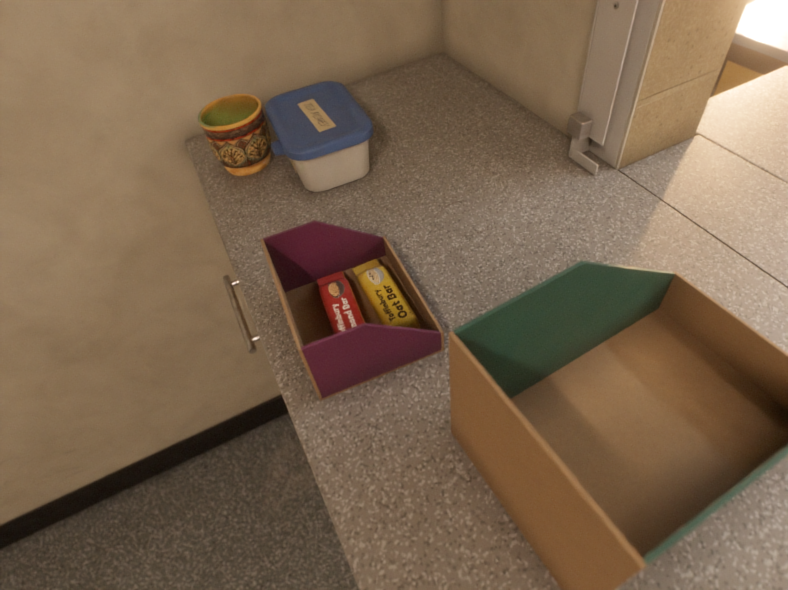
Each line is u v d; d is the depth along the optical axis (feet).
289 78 2.725
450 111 2.554
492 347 1.176
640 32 1.722
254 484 4.426
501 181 2.134
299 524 4.155
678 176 2.030
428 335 1.509
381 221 2.050
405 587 1.173
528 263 1.808
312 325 1.719
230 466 4.563
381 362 1.513
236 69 2.569
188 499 4.399
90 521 4.360
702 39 1.807
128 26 2.235
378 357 1.488
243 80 2.622
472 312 1.691
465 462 1.357
